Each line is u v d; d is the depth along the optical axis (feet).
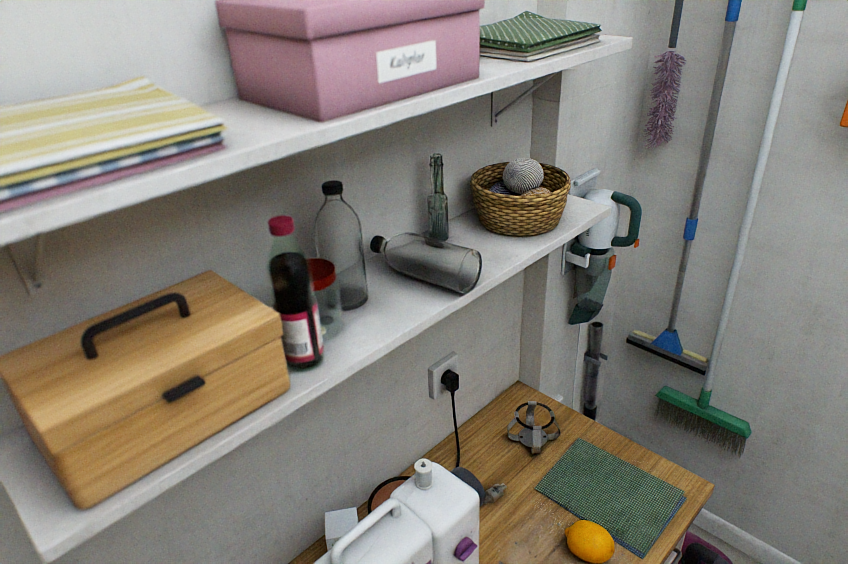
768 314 5.490
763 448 6.053
